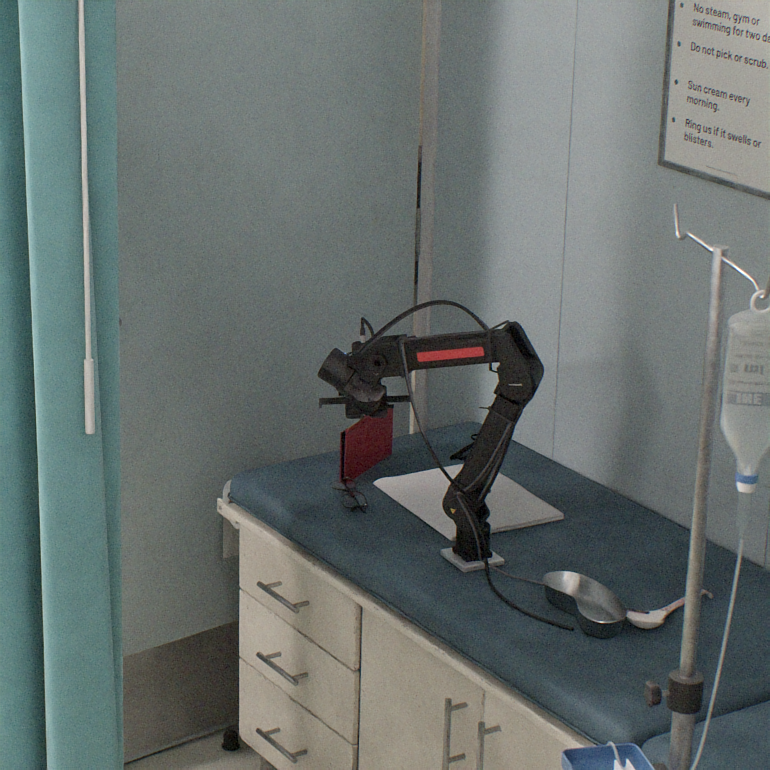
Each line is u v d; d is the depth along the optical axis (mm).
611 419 4229
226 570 4648
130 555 4484
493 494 4178
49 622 3516
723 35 3769
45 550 3469
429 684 3824
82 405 3414
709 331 2581
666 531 4025
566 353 4320
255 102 4349
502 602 3752
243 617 4403
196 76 4249
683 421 4042
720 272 2553
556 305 4322
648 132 3993
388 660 3933
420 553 3948
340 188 4538
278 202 4453
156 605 4562
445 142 4563
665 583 3815
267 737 4309
